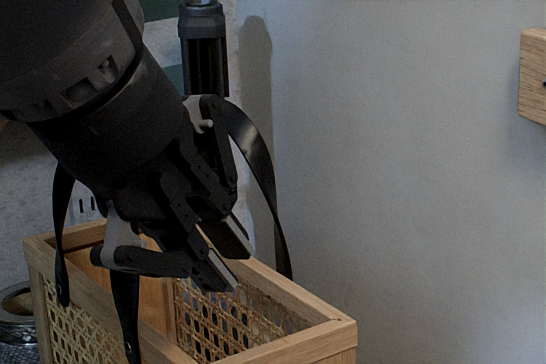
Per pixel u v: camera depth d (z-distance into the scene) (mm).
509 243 834
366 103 952
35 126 592
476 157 844
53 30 534
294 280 1132
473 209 861
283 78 1061
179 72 1092
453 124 859
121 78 593
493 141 823
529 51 745
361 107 960
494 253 852
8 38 525
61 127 586
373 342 1030
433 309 937
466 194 864
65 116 603
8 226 1037
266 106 1101
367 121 957
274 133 1099
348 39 954
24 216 1043
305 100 1036
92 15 546
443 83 858
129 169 611
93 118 584
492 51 802
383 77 923
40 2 520
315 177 1052
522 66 754
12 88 547
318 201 1057
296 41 1026
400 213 946
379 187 964
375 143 954
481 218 855
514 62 785
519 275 832
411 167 918
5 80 543
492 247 852
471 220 866
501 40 792
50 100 558
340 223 1032
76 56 548
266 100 1098
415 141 905
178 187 652
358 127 971
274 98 1084
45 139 599
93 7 546
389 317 997
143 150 608
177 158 658
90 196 1063
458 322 911
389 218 962
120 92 586
